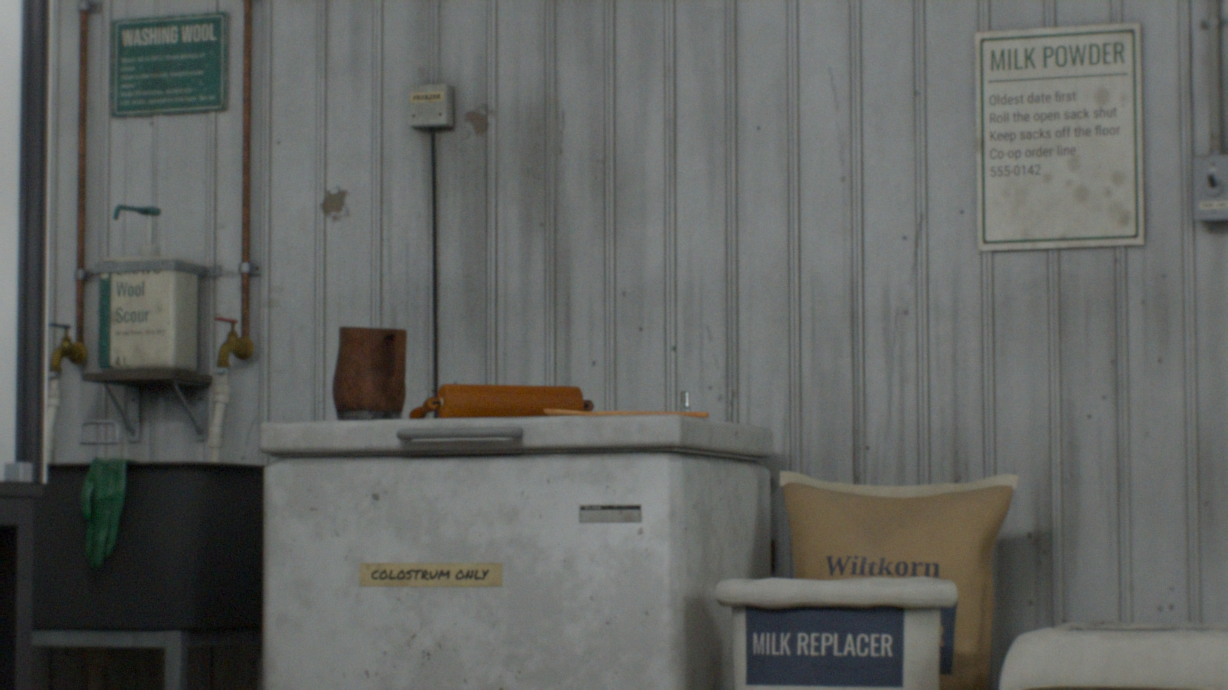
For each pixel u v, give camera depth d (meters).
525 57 5.400
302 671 4.762
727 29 5.265
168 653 5.009
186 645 5.027
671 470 4.577
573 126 5.358
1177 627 4.481
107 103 5.688
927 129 5.130
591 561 4.607
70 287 5.691
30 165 3.885
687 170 5.276
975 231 5.088
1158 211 4.982
